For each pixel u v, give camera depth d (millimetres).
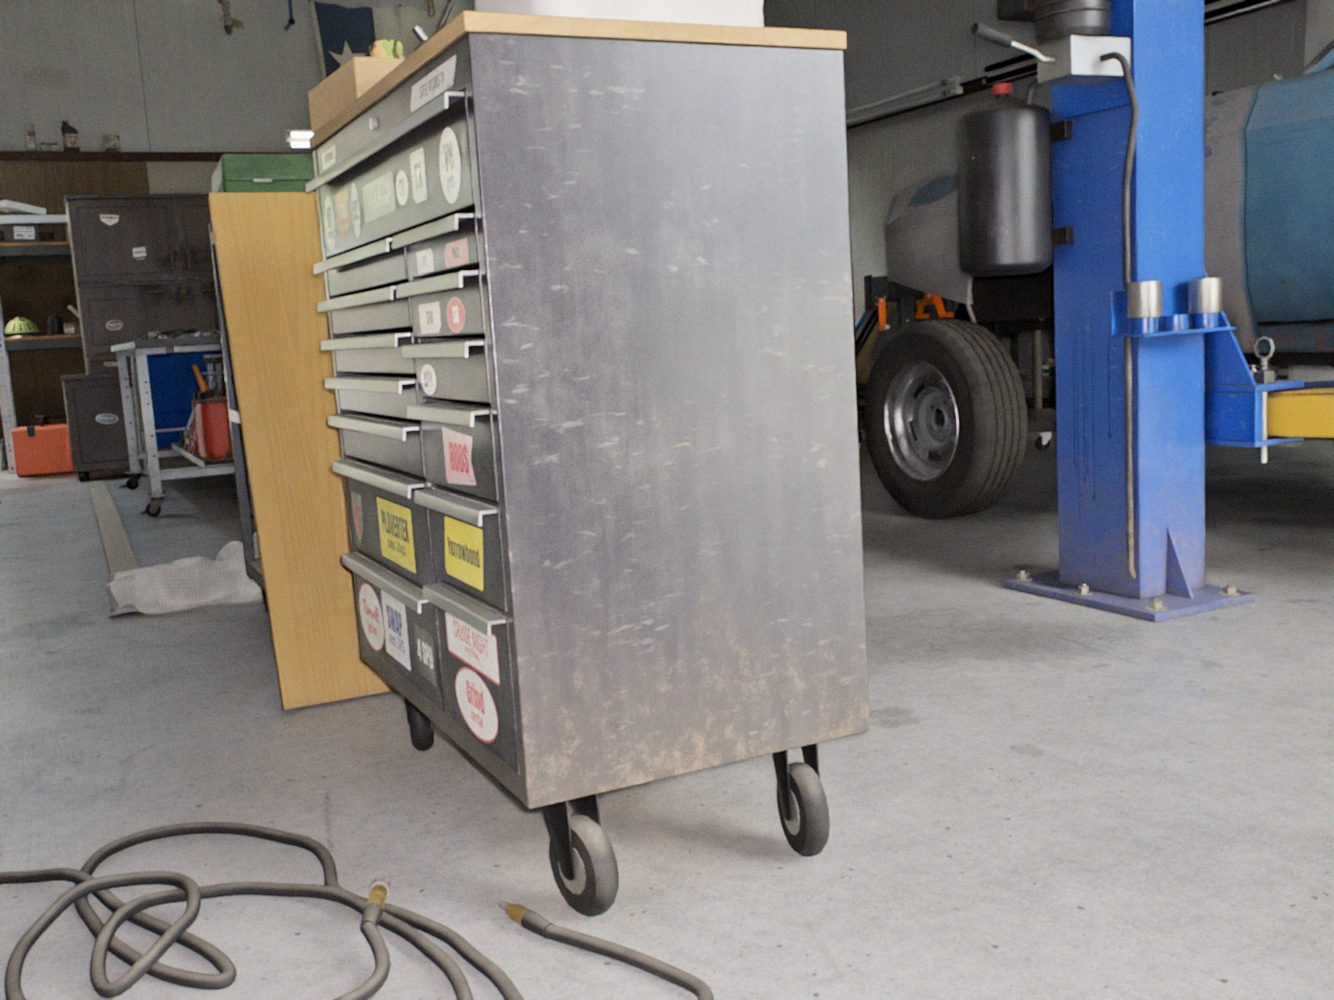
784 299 1545
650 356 1474
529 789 1459
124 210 7445
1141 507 2900
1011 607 3011
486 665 1543
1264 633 2650
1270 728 2073
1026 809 1800
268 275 2625
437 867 1722
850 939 1456
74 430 7437
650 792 1953
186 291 7636
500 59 1362
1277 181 3266
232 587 3663
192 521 5446
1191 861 1604
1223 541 3658
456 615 1555
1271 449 5706
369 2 10239
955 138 9146
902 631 2846
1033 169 2891
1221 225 3430
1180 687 2319
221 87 9818
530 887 1643
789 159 1529
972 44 8874
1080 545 3076
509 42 1364
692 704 1543
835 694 1635
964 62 8970
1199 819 1731
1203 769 1912
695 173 1476
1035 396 7750
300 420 2599
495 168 1371
